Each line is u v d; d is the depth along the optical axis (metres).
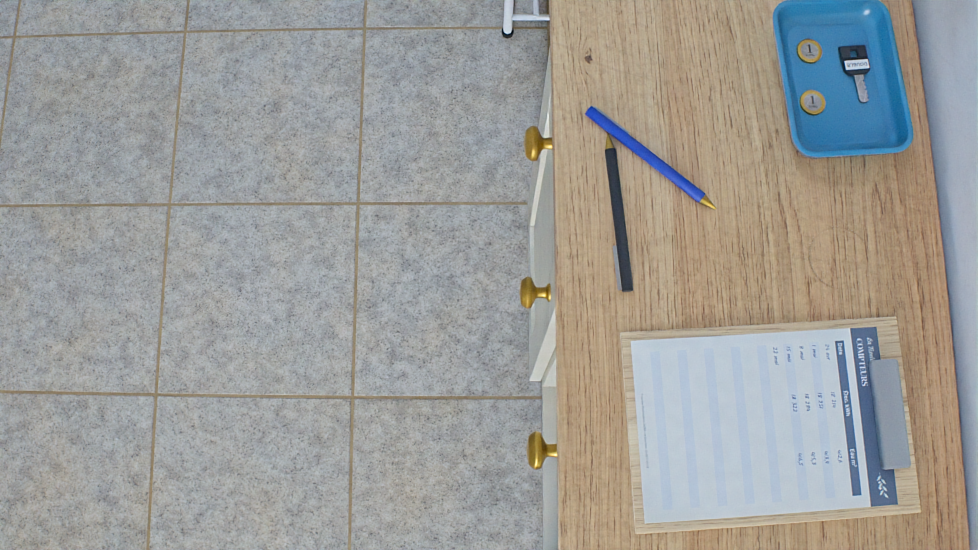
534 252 1.548
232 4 1.854
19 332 1.713
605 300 0.846
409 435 1.664
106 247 1.747
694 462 0.809
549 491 1.505
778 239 0.857
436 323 1.708
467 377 1.686
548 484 1.508
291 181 1.770
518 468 1.650
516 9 1.844
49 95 1.817
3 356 1.703
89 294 1.727
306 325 1.710
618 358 0.835
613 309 0.844
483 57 1.821
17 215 1.763
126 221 1.757
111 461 1.659
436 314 1.712
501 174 1.769
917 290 0.845
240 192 1.767
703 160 0.874
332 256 1.738
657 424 0.817
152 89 1.816
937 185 0.896
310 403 1.679
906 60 0.895
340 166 1.776
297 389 1.684
